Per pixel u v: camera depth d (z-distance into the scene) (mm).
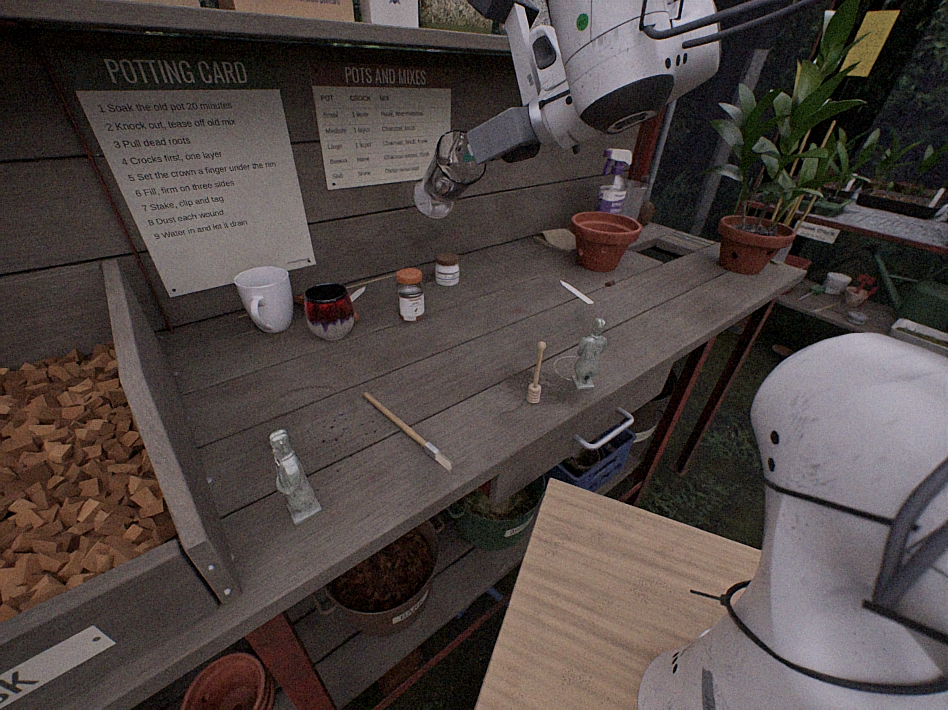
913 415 190
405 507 489
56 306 543
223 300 805
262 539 450
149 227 676
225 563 375
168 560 330
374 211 908
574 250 1190
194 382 656
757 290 1020
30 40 515
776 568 245
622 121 400
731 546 537
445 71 850
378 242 951
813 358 240
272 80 681
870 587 205
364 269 963
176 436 411
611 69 358
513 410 633
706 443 1766
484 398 653
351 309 749
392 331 801
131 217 659
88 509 394
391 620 829
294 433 577
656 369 760
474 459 552
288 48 677
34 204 586
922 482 172
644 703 391
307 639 886
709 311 920
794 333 2550
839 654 229
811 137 2600
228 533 454
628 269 1094
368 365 710
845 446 204
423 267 1051
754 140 933
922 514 173
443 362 726
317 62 707
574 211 1331
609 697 403
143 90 595
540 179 1170
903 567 171
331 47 712
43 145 564
